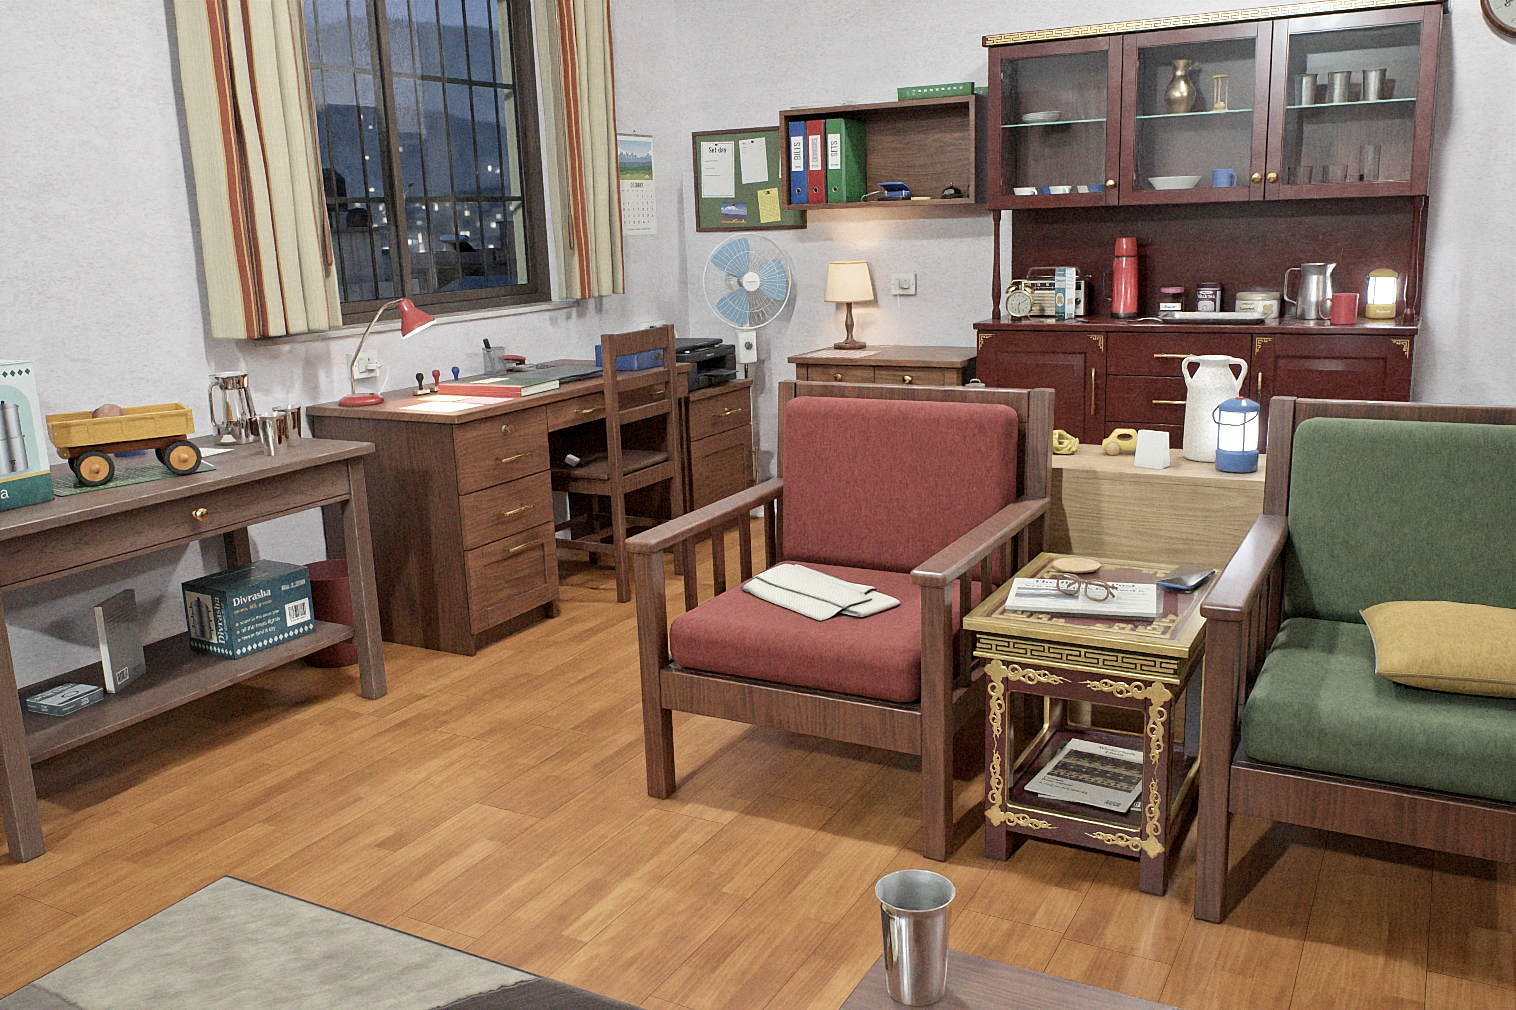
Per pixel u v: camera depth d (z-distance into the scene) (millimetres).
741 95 5529
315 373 3988
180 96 3501
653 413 4407
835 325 5543
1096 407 4610
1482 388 4402
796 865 2545
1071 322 4632
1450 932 2235
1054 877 2465
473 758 3112
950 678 2479
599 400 4285
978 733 3153
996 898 2397
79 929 2403
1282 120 4228
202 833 2772
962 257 5202
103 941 2359
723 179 5643
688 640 2738
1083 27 4459
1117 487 3002
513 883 2515
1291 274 4594
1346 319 4217
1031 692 2424
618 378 4363
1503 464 2422
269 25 3548
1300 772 2181
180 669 3230
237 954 2287
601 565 4816
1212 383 3019
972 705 2649
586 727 3278
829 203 5146
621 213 5098
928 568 2422
